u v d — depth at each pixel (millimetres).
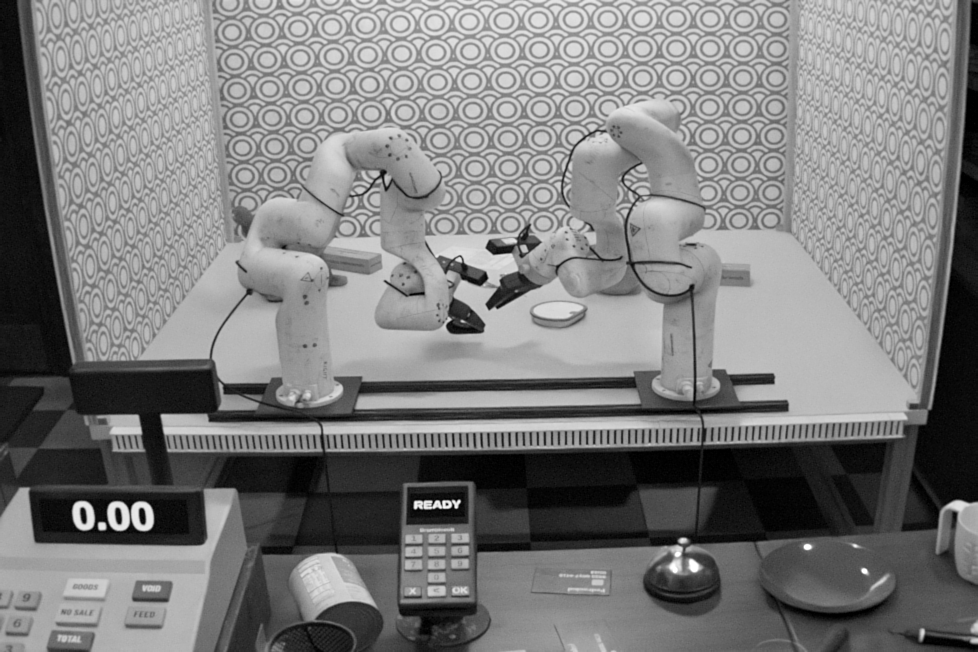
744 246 3158
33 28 1874
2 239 3913
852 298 2664
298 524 3114
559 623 1232
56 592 1014
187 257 2919
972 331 2688
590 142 2138
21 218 3882
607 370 2380
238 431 2161
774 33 3073
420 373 2394
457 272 2409
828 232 2862
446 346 2530
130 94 2464
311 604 1177
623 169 2194
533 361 2437
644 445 2146
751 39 3082
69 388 4023
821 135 2881
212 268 3110
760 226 3302
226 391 2312
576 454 3465
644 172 3245
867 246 2527
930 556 1314
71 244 2123
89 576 1032
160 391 1077
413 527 1210
